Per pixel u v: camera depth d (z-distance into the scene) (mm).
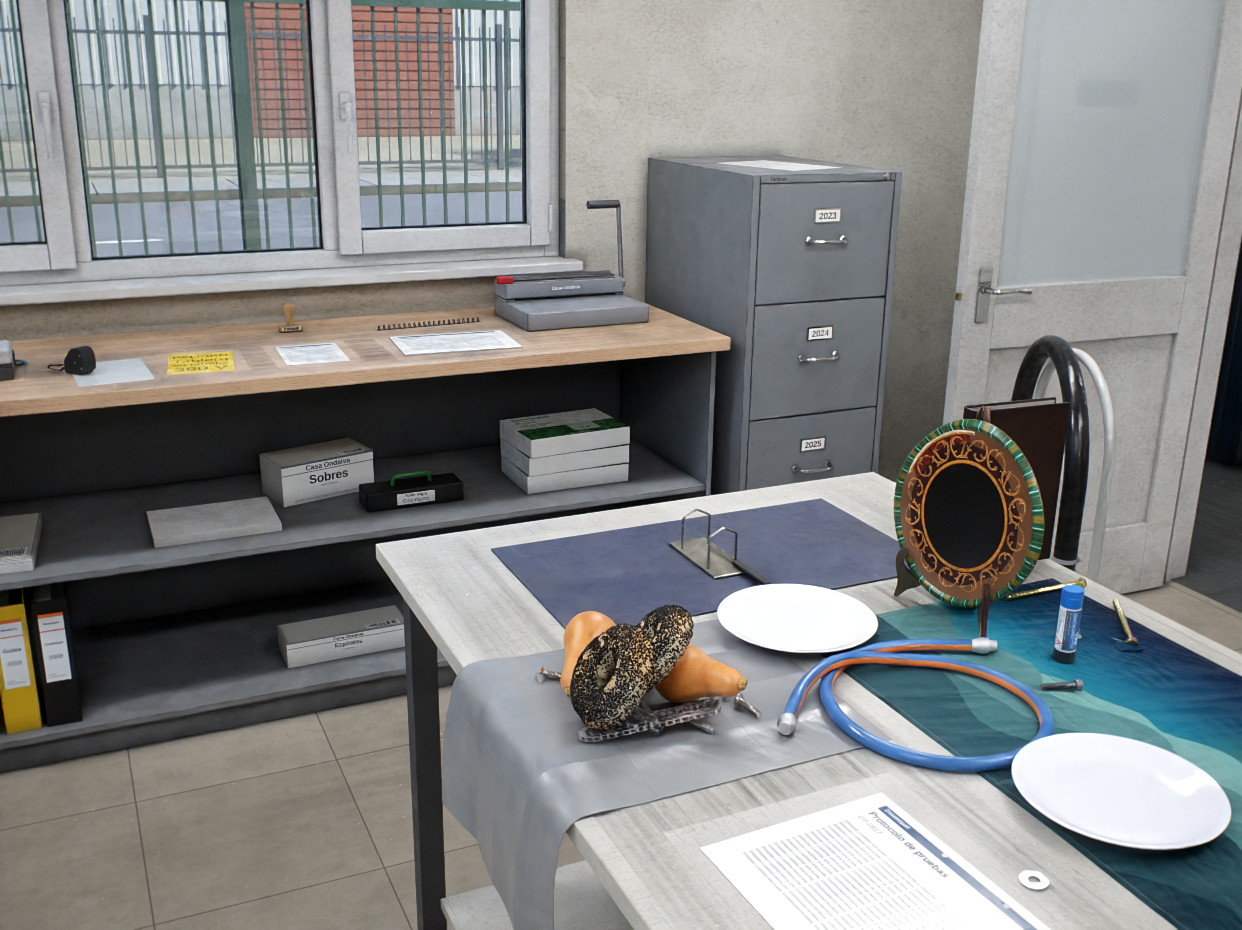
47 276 3124
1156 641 1557
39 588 2881
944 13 3975
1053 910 1056
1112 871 1107
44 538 2949
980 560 1564
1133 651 1527
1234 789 1236
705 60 3669
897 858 1121
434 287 3515
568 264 3598
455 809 1468
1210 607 3830
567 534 1881
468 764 1422
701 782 1235
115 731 2924
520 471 3339
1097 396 3632
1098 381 2734
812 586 1655
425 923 1981
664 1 3562
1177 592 3937
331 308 3407
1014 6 3117
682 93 3668
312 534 3005
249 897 2431
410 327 3305
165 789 2784
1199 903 1065
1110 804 1193
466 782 1433
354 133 3325
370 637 3238
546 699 1387
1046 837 1157
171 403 3291
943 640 1512
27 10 2920
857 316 3411
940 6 3962
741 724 1342
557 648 1516
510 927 1916
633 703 1273
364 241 3420
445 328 3306
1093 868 1112
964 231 3289
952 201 4202
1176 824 1163
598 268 3714
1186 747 1312
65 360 2759
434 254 3537
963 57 4055
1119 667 1487
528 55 3477
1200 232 3587
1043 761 1260
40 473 3199
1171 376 3709
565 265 3595
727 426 3424
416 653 1835
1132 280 3537
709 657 1363
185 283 3166
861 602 1608
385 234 3439
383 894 2448
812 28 3789
